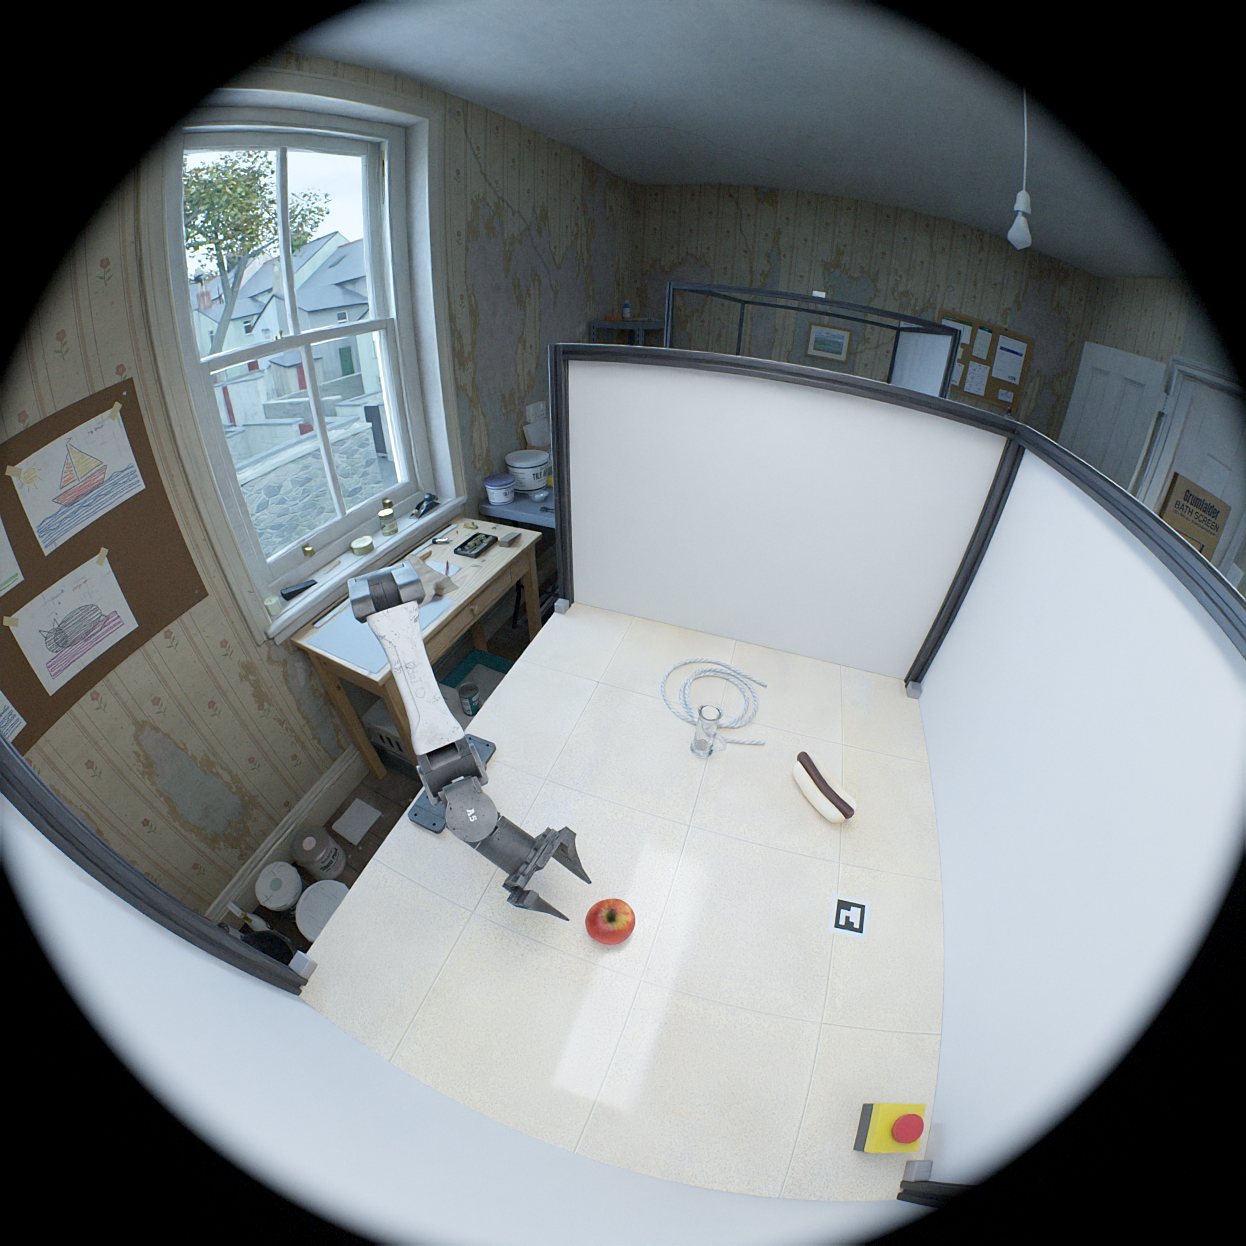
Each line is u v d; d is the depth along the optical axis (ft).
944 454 2.292
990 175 3.500
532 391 7.428
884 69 2.101
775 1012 1.562
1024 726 1.687
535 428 7.531
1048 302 6.099
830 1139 1.058
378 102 2.614
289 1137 0.345
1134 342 4.469
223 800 3.630
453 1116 0.990
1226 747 0.548
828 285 8.129
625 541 3.434
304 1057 0.772
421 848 2.162
